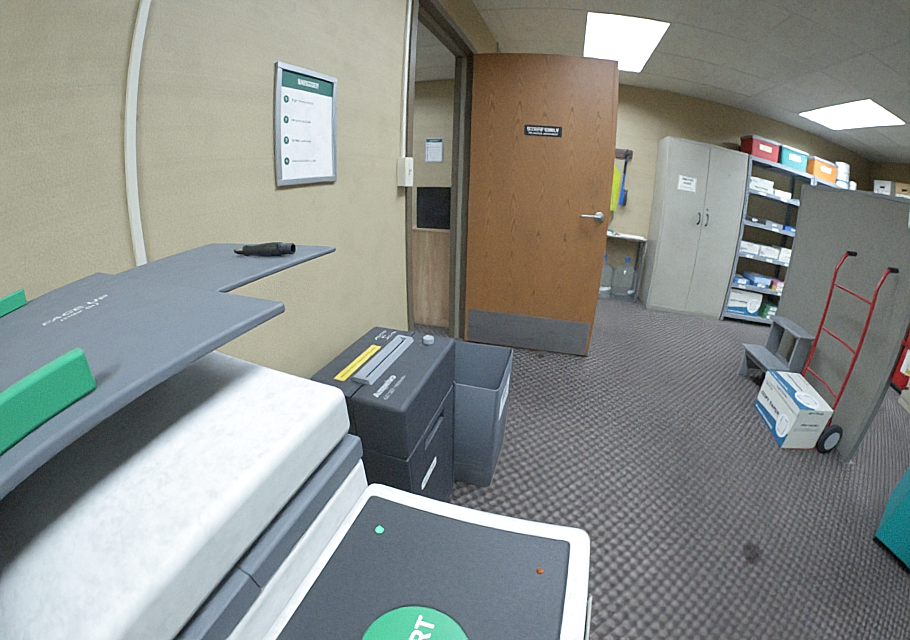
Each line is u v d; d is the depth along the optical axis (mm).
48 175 210
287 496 116
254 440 116
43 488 56
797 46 1105
